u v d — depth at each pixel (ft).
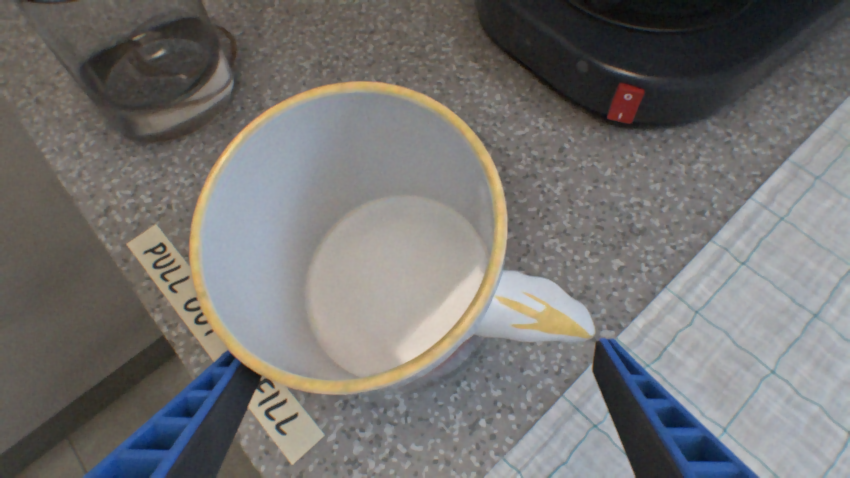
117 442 3.617
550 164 0.983
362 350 0.616
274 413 0.775
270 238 0.539
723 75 0.910
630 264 0.879
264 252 0.531
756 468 0.718
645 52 0.936
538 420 0.759
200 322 0.848
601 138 1.010
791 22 0.966
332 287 0.643
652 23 0.958
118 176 0.997
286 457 0.746
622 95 0.932
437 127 0.441
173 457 0.311
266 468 0.740
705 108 0.966
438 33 1.165
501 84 1.085
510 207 0.940
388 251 0.645
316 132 0.485
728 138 1.003
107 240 0.929
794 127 1.012
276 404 0.782
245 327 0.431
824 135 0.995
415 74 1.105
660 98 0.933
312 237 0.632
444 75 1.102
